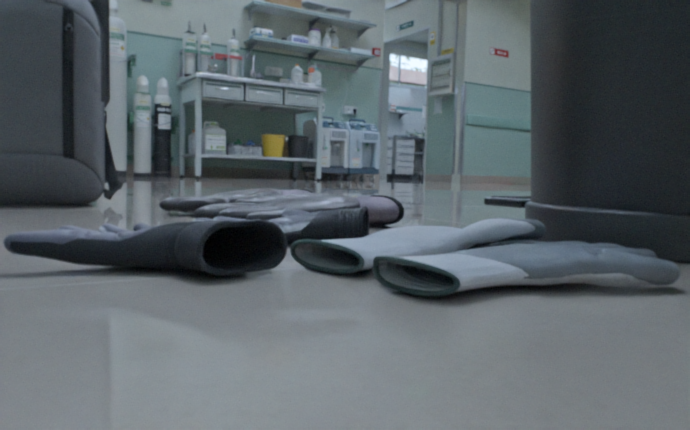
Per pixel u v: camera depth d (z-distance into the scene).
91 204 0.987
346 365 0.192
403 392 0.169
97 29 0.941
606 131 0.494
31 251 0.333
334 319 0.252
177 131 4.980
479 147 6.922
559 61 0.535
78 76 0.893
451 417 0.153
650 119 0.469
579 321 0.261
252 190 0.876
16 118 0.857
